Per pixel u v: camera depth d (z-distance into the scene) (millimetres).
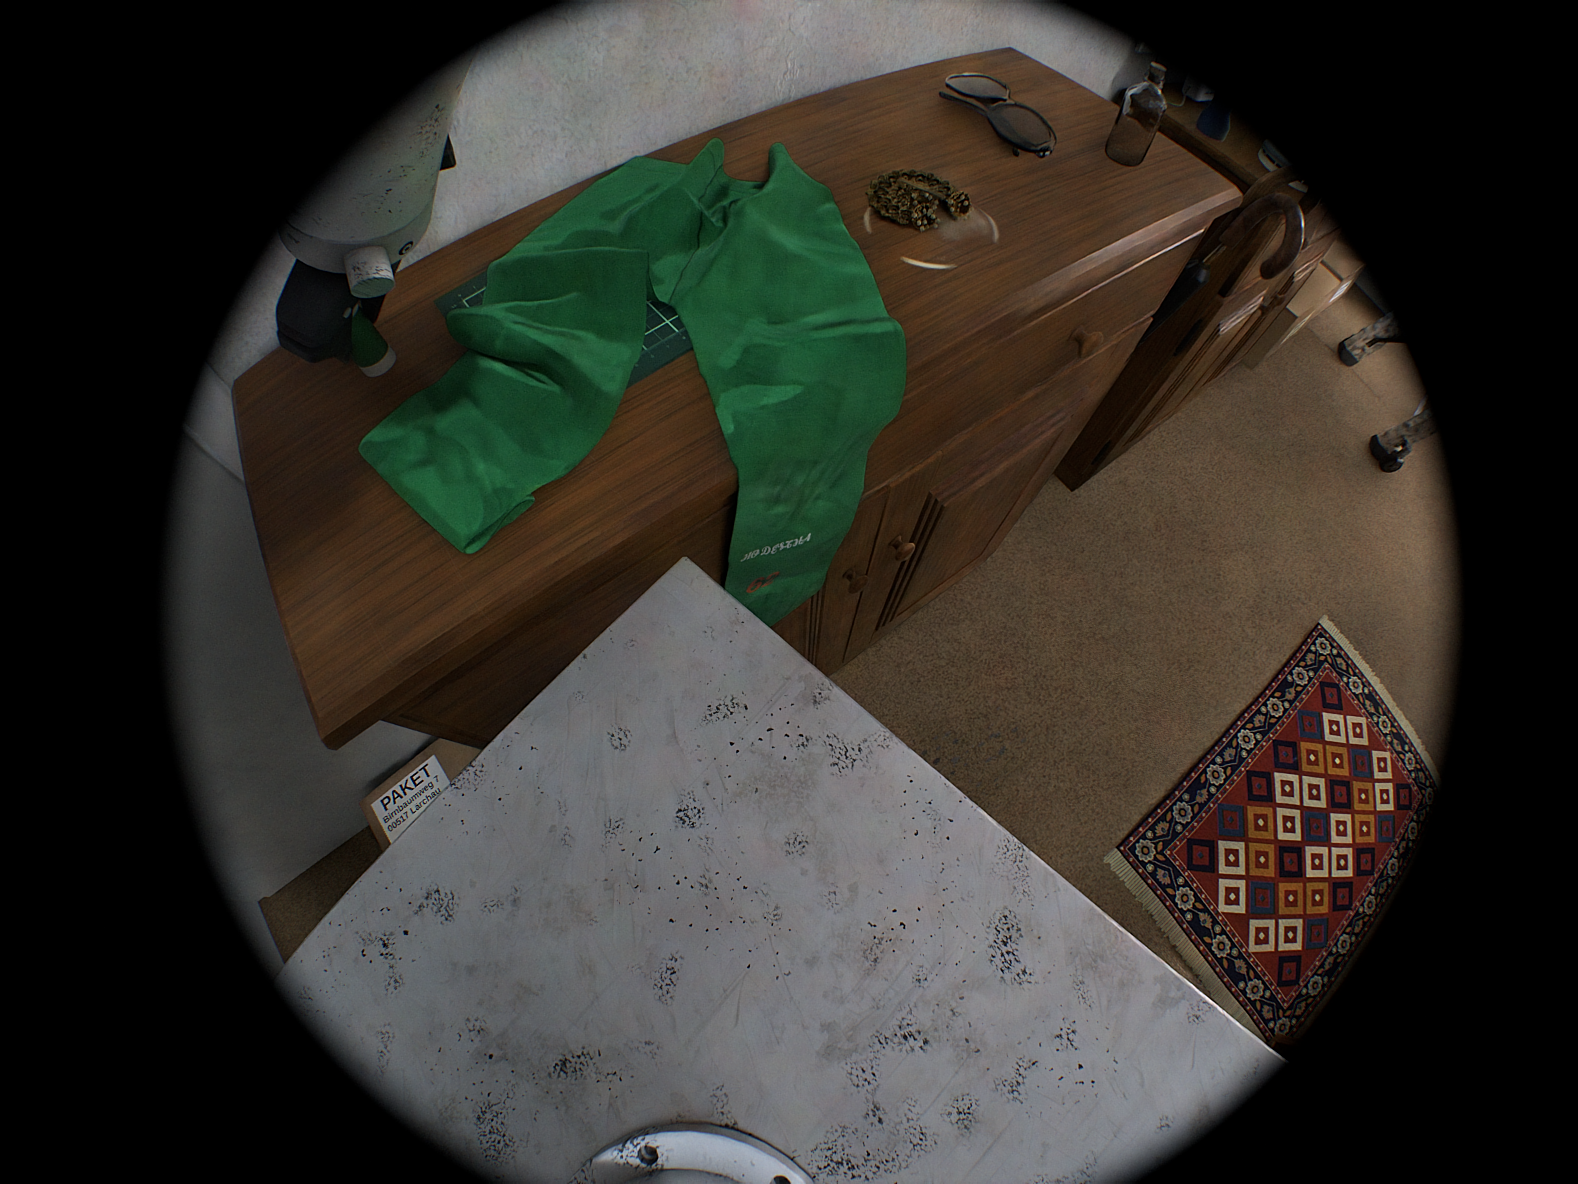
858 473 449
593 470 339
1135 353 1029
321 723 283
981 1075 221
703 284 375
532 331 340
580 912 242
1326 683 1226
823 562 548
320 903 1021
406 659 296
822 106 493
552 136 415
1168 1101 214
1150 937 1040
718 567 451
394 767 975
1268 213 593
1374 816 1112
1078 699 1211
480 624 308
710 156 407
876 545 667
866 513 564
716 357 368
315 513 327
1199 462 1445
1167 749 1175
